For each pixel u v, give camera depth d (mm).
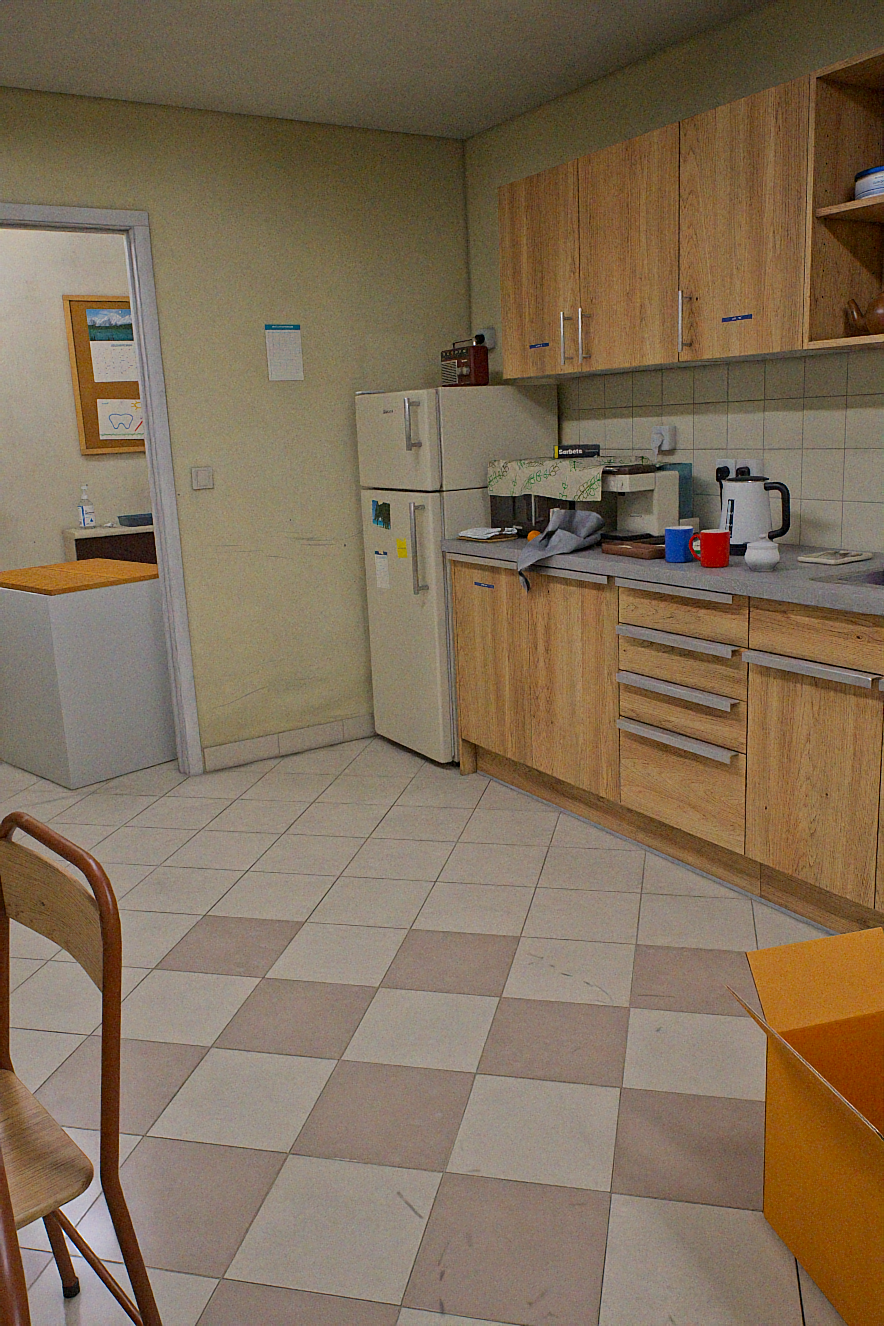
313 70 3442
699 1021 2343
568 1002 2445
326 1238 1768
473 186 4366
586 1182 1868
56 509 5089
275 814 3720
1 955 1506
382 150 4192
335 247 4153
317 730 4446
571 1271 1676
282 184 3999
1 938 1503
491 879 3114
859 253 2766
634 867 3151
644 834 3271
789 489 3227
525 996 2477
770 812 2728
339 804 3789
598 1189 1850
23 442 4962
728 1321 1571
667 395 3602
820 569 2735
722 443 3426
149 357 3830
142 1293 1308
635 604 3047
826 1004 1735
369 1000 2491
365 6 2935
